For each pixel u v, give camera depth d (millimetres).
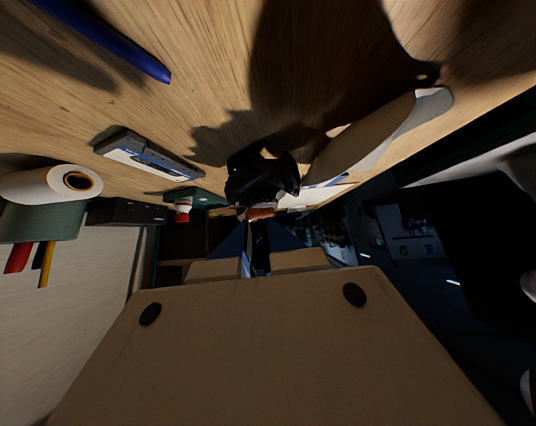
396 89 104
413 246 4149
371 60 83
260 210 375
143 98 93
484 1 64
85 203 245
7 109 92
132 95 91
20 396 209
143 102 96
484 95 117
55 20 58
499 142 242
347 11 63
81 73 77
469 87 108
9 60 69
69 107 94
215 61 77
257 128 130
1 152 130
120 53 64
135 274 387
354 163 74
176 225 466
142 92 89
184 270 441
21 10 55
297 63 81
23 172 142
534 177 282
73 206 224
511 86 111
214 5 58
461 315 1953
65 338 256
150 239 444
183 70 80
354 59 82
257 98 101
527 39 80
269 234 84
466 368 1289
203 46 70
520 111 414
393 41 75
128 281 368
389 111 69
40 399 224
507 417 965
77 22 54
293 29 67
